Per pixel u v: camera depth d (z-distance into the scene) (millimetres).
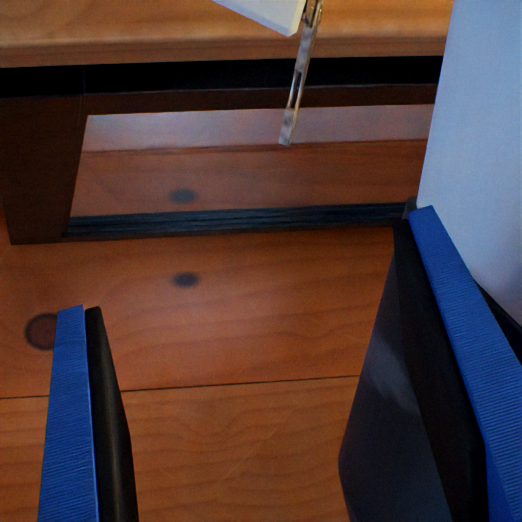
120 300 1444
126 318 1444
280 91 653
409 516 171
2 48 529
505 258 164
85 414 142
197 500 1445
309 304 1477
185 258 1457
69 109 661
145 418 1441
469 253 170
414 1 552
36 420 1422
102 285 1441
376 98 686
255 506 1455
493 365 137
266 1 307
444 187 178
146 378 1444
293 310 1473
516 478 126
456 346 140
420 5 553
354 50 574
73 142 756
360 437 187
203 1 538
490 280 166
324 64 652
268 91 652
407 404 175
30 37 527
